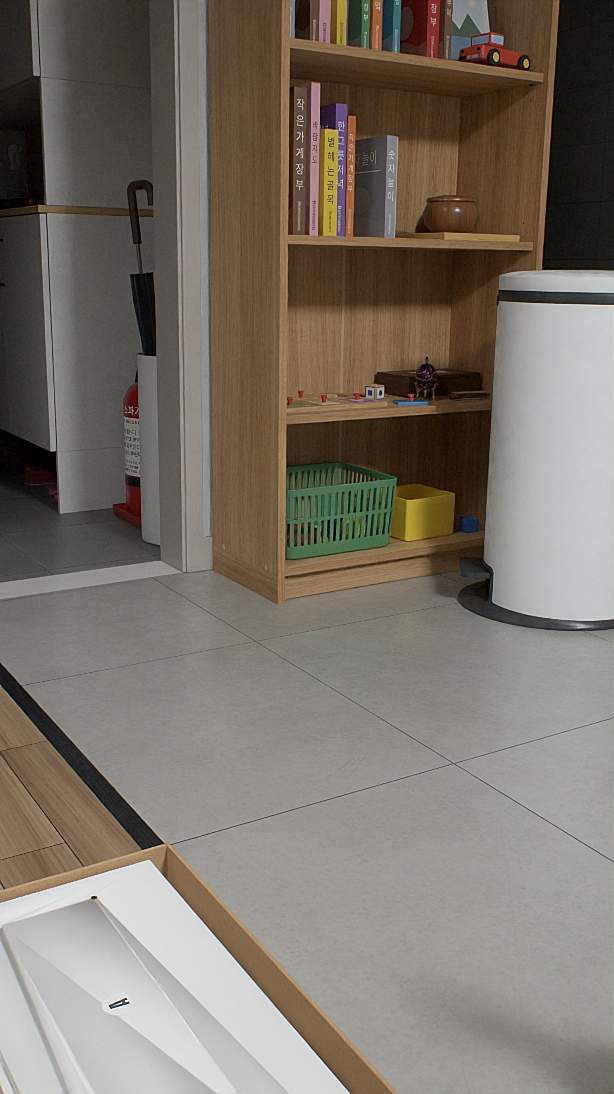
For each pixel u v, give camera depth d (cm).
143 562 258.1
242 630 210.9
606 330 199.4
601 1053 98.1
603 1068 96.3
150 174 299.3
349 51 209.3
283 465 220.6
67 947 103.8
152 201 250.8
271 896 121.9
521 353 207.7
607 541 209.9
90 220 293.3
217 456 243.6
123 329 305.1
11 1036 91.7
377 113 248.3
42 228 287.1
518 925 117.1
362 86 244.7
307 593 233.4
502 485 217.0
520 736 164.7
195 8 221.3
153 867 117.8
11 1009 95.1
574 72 479.6
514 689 183.1
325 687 182.8
